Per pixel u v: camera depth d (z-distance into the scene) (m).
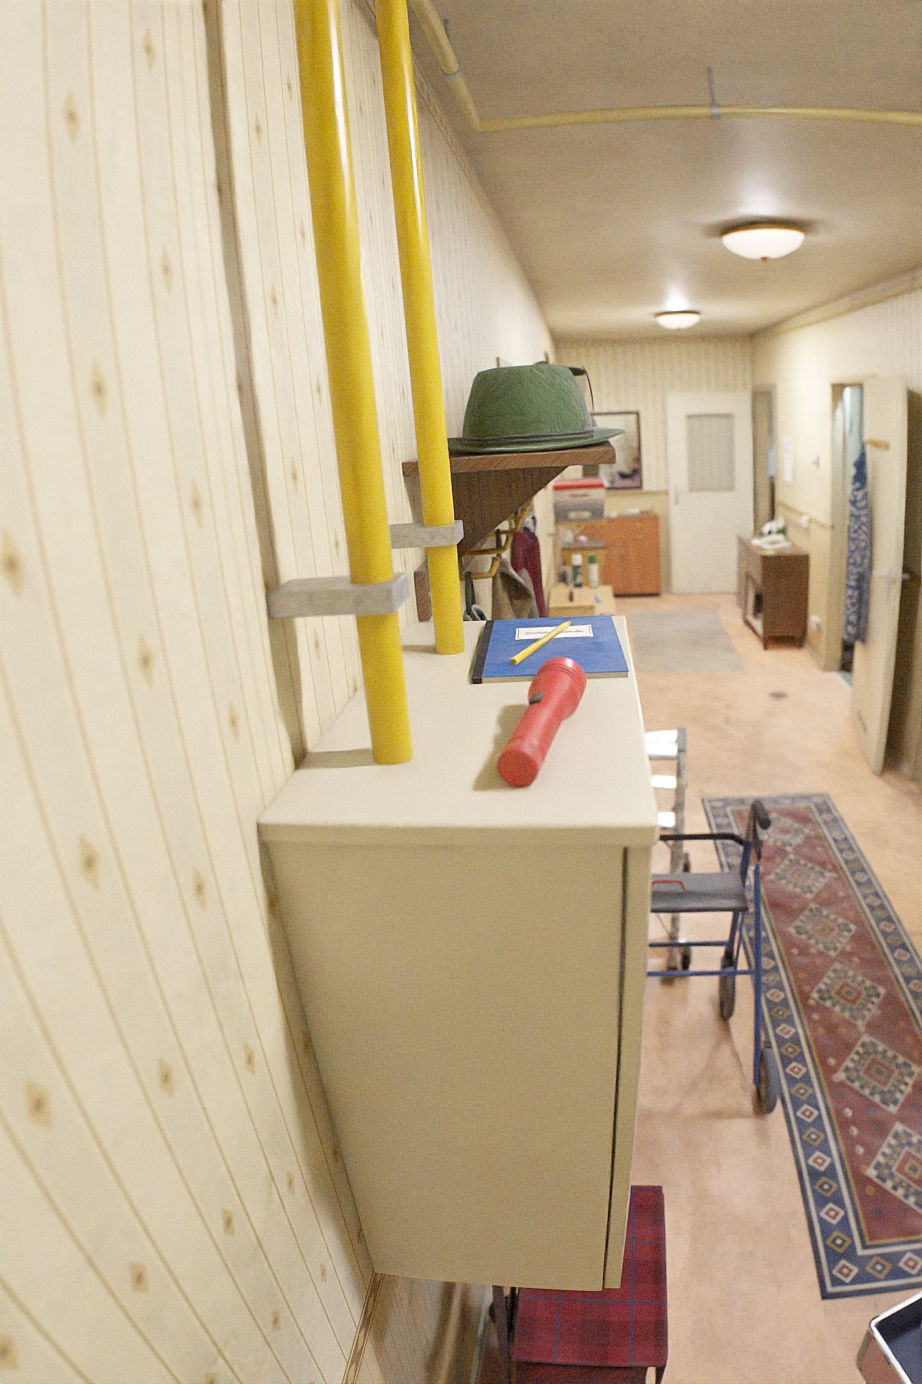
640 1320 0.958
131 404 0.390
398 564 0.969
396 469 0.967
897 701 3.935
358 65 0.791
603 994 0.557
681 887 2.130
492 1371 1.406
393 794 0.565
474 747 0.630
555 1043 0.582
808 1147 1.869
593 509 5.059
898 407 3.196
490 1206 0.674
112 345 0.369
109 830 0.371
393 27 0.638
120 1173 0.348
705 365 7.039
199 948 0.454
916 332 3.244
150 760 0.412
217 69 0.453
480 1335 1.449
